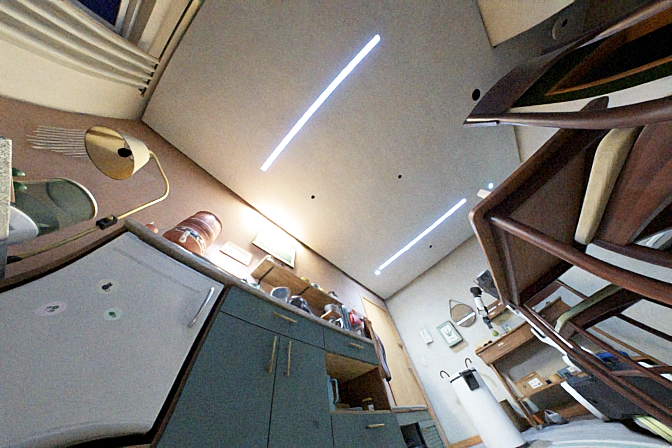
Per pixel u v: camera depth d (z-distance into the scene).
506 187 0.569
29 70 0.786
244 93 1.617
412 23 1.488
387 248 2.928
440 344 2.442
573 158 0.471
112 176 0.806
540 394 1.378
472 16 1.483
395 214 2.605
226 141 1.807
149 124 1.586
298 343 0.803
